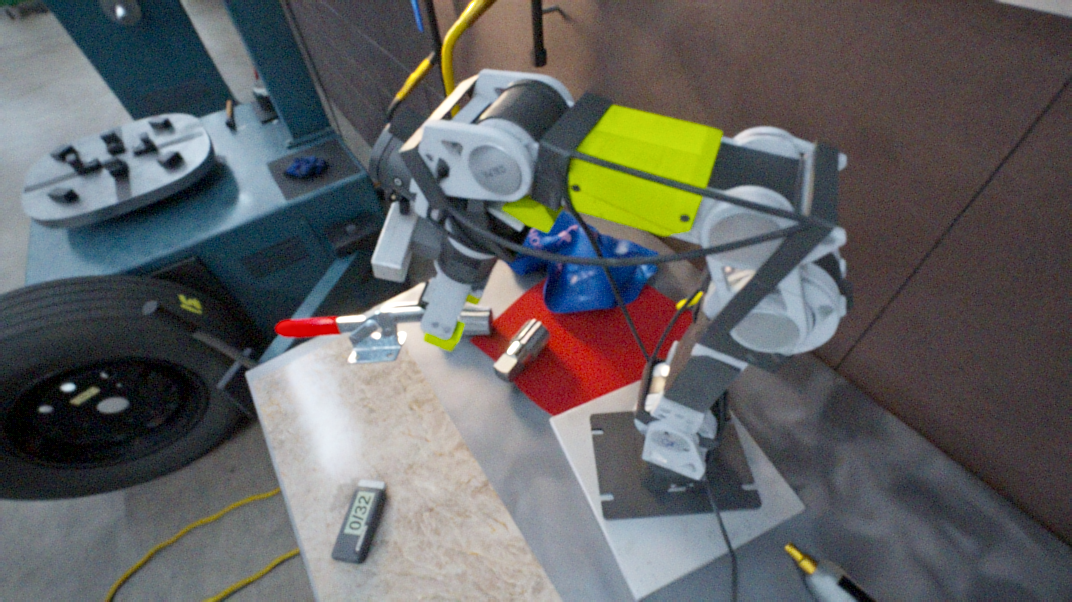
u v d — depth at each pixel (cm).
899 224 50.7
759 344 30.2
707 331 32.6
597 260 25.1
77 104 345.1
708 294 31.2
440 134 28.3
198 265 141.9
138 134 153.1
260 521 142.8
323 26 235.4
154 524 144.0
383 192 172.8
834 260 28.9
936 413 57.4
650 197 26.3
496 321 74.2
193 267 141.4
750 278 26.5
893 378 60.1
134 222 146.8
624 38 71.3
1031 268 43.0
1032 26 35.9
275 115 185.2
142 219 147.6
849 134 50.7
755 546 51.6
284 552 136.7
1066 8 34.1
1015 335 46.5
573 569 51.1
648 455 49.0
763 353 31.9
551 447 60.3
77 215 134.4
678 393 39.7
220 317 140.4
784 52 52.4
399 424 63.6
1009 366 48.3
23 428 122.4
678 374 38.0
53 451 129.6
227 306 155.6
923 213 48.3
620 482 54.4
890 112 46.5
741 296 27.7
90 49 245.1
